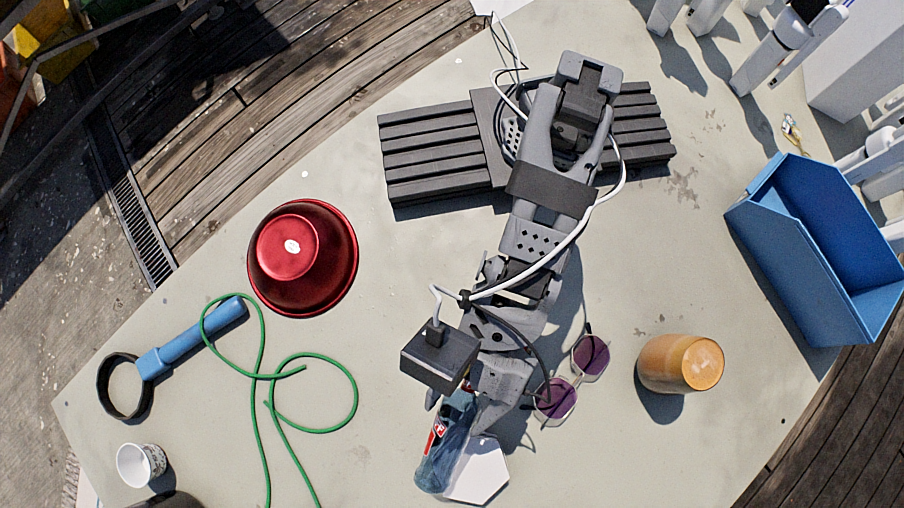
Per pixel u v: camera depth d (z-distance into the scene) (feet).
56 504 3.903
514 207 1.065
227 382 1.738
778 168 1.871
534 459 1.656
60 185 5.098
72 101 5.501
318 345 1.783
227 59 5.521
